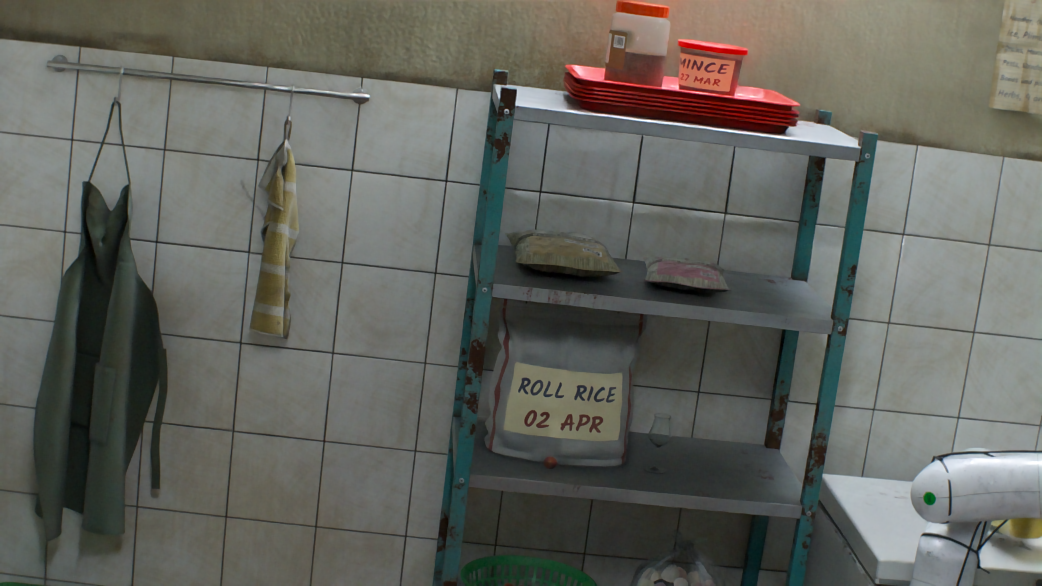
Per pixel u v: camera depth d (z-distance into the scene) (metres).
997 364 3.789
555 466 3.405
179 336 3.666
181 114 3.570
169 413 3.695
